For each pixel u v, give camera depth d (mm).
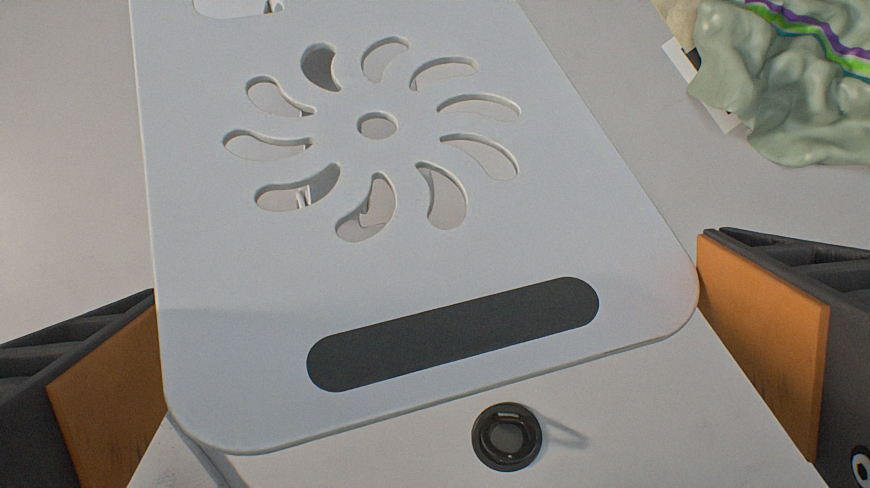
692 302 102
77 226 540
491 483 549
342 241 106
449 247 106
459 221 531
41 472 72
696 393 538
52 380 76
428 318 97
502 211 112
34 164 536
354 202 111
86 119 532
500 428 539
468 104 523
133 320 95
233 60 132
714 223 526
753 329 89
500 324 97
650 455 543
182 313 97
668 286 104
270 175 114
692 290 104
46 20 527
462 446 547
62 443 76
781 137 517
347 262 104
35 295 545
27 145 535
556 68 136
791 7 484
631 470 545
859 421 68
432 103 127
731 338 96
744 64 470
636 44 516
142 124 120
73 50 528
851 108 492
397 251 105
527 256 106
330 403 89
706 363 536
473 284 102
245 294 99
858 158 491
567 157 120
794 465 541
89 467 79
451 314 97
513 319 97
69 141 534
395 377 92
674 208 526
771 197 523
